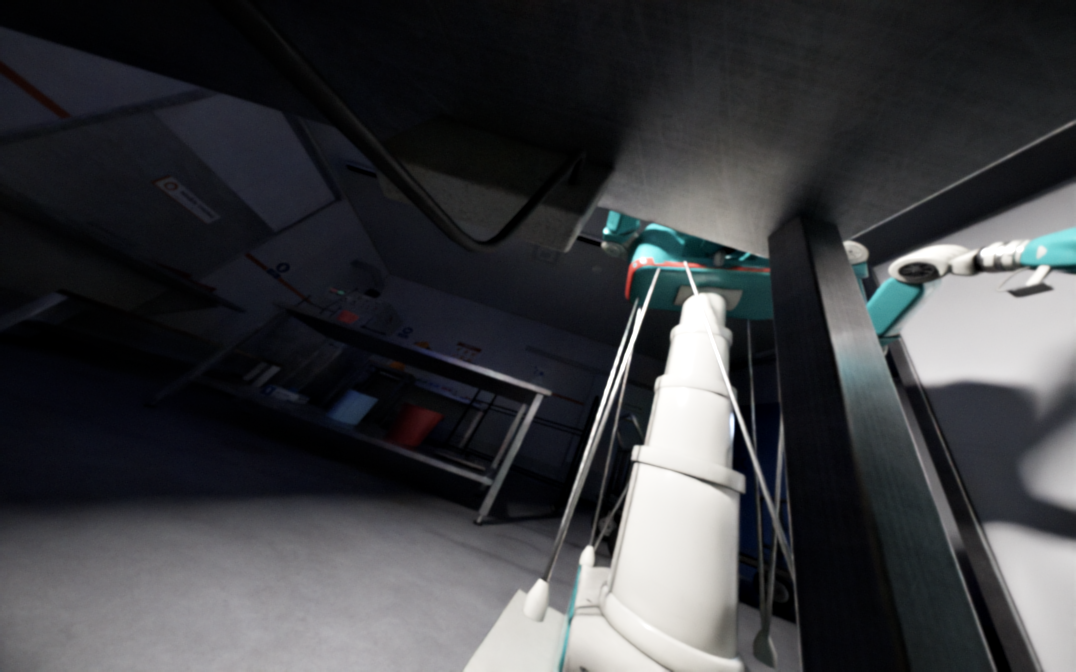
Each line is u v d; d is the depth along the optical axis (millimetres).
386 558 724
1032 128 190
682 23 196
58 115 1543
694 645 316
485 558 922
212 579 480
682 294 739
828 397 169
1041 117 185
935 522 129
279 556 594
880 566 117
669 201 317
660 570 364
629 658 301
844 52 186
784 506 2129
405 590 624
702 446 457
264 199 2666
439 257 4095
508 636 414
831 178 251
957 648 104
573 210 246
